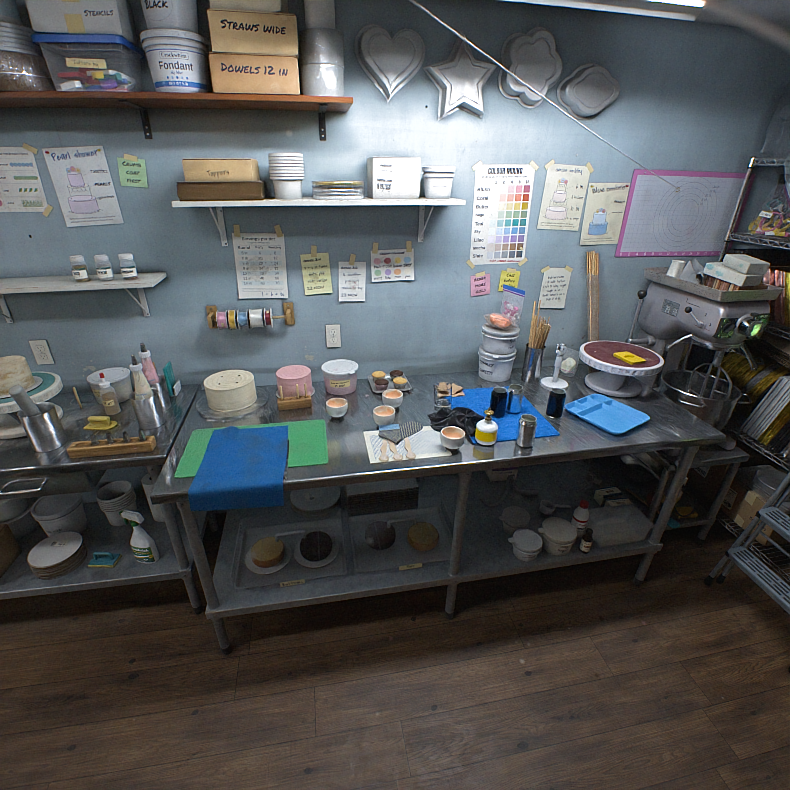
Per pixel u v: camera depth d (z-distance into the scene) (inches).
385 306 82.04
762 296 71.07
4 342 72.70
